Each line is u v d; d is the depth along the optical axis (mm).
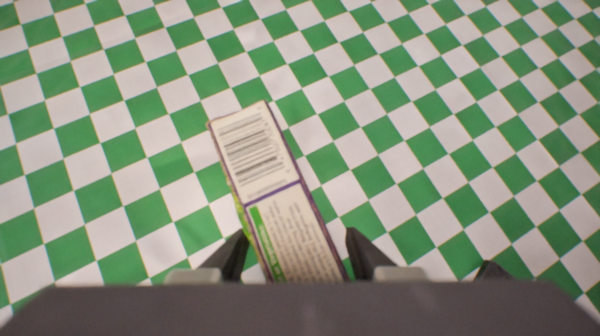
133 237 141
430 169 164
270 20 188
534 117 180
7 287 130
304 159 160
